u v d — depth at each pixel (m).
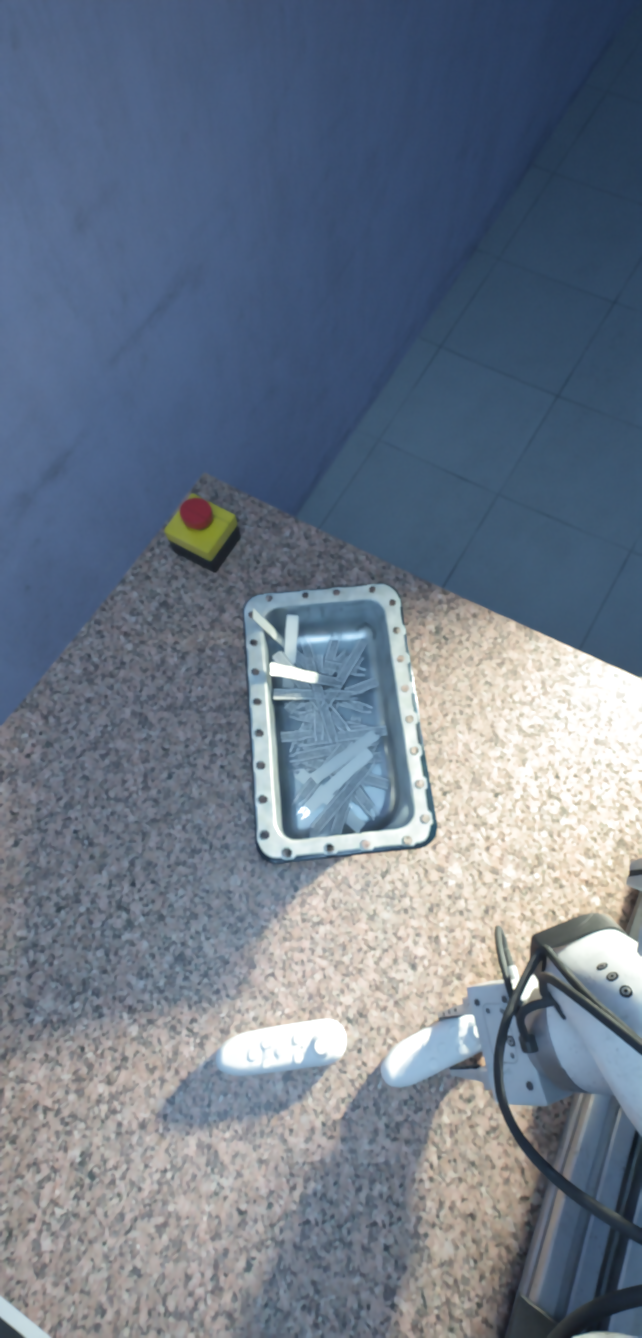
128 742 0.763
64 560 0.998
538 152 2.263
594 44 2.260
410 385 1.964
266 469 1.482
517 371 1.983
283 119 1.001
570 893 0.710
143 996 0.671
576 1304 0.568
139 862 0.715
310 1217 0.615
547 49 1.883
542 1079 0.556
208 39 0.822
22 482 0.854
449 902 0.705
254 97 0.929
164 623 0.818
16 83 0.648
